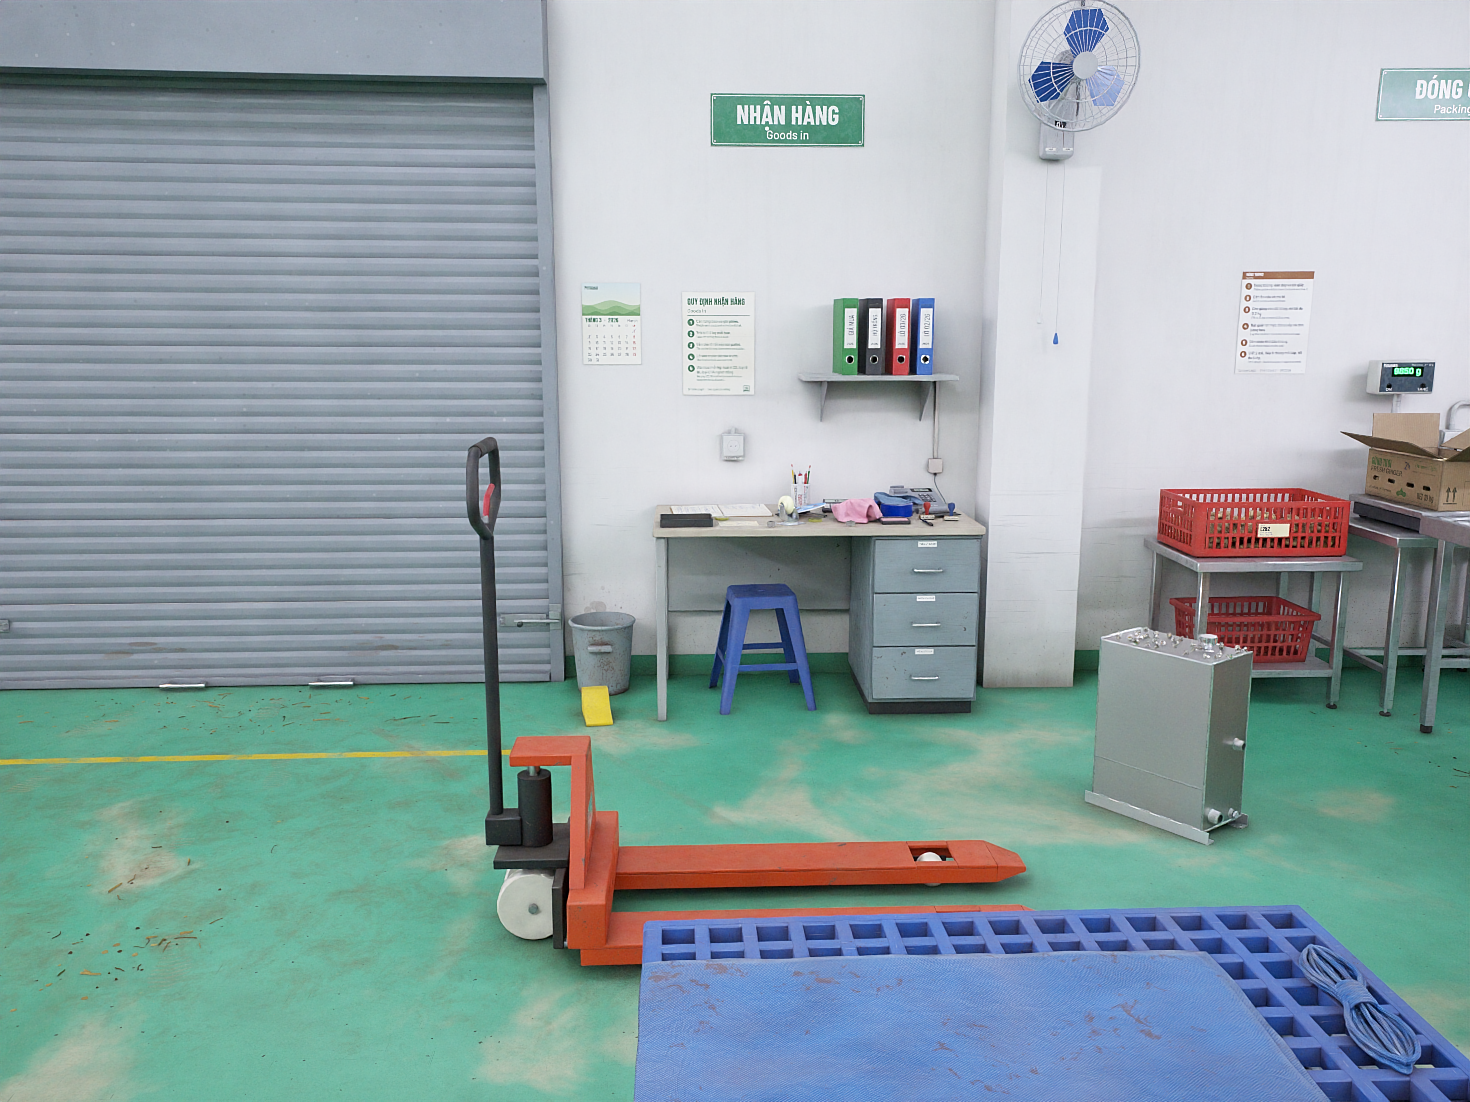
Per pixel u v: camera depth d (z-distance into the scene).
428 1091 2.412
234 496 4.983
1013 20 4.599
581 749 2.956
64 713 4.753
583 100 4.817
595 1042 2.572
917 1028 1.822
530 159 4.828
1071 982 1.949
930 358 4.807
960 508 5.191
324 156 4.791
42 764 4.206
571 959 2.905
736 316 4.994
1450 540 4.369
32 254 4.800
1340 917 3.128
